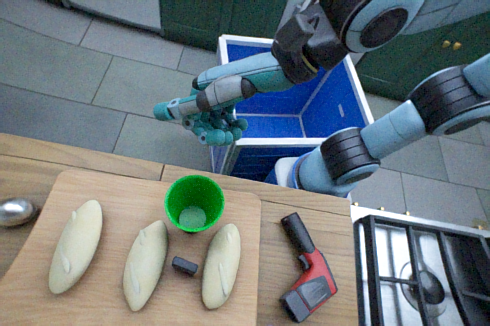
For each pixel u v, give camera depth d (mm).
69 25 1723
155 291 418
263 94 1375
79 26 1739
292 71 302
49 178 470
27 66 1542
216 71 331
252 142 871
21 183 458
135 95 1626
